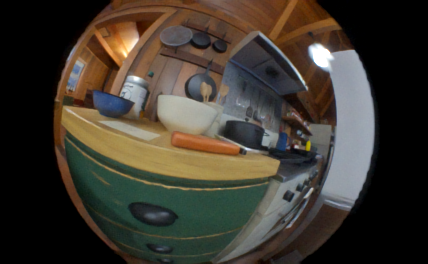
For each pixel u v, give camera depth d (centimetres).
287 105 128.5
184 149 14.4
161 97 25.3
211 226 16.0
